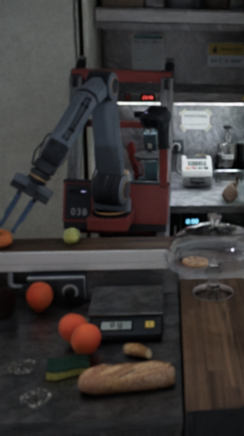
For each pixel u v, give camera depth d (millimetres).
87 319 1972
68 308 2037
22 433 1501
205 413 1304
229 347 1744
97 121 2420
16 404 1560
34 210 2989
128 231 2756
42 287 1976
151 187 2660
